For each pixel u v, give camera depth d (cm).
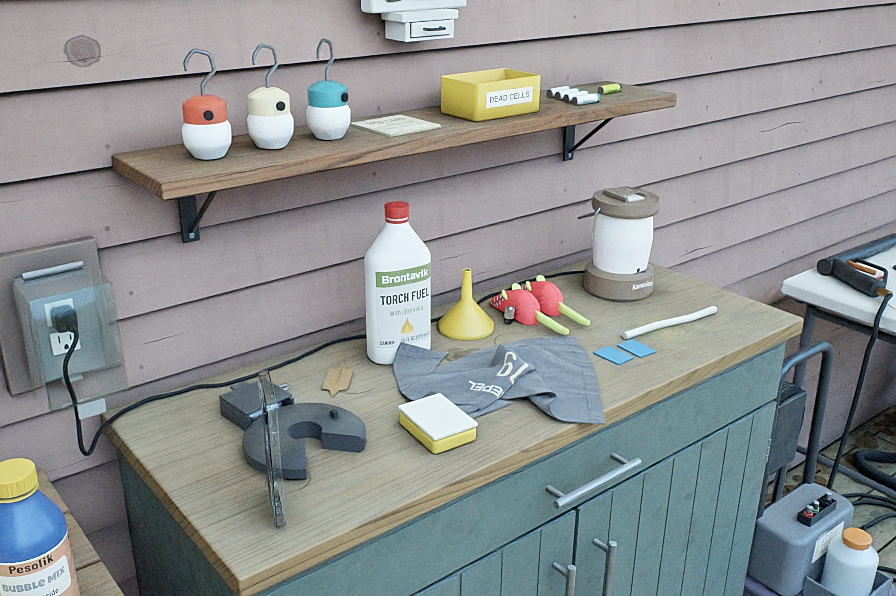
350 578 100.3
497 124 125.9
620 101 142.2
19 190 104.8
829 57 208.1
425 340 132.2
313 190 129.3
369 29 126.9
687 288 158.8
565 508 123.4
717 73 183.0
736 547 162.0
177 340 123.5
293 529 95.7
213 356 127.3
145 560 123.8
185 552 106.7
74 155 106.6
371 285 126.1
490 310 149.2
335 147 112.5
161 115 112.2
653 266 168.7
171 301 120.4
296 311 134.5
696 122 181.6
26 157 103.3
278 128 109.0
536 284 148.7
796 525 169.9
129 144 110.4
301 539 94.2
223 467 106.3
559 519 123.2
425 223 144.9
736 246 208.5
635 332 139.5
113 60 106.0
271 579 91.0
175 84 112.6
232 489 102.2
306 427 112.0
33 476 79.6
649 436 131.0
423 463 107.4
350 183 133.0
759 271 216.4
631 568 140.1
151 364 121.8
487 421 116.5
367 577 102.1
